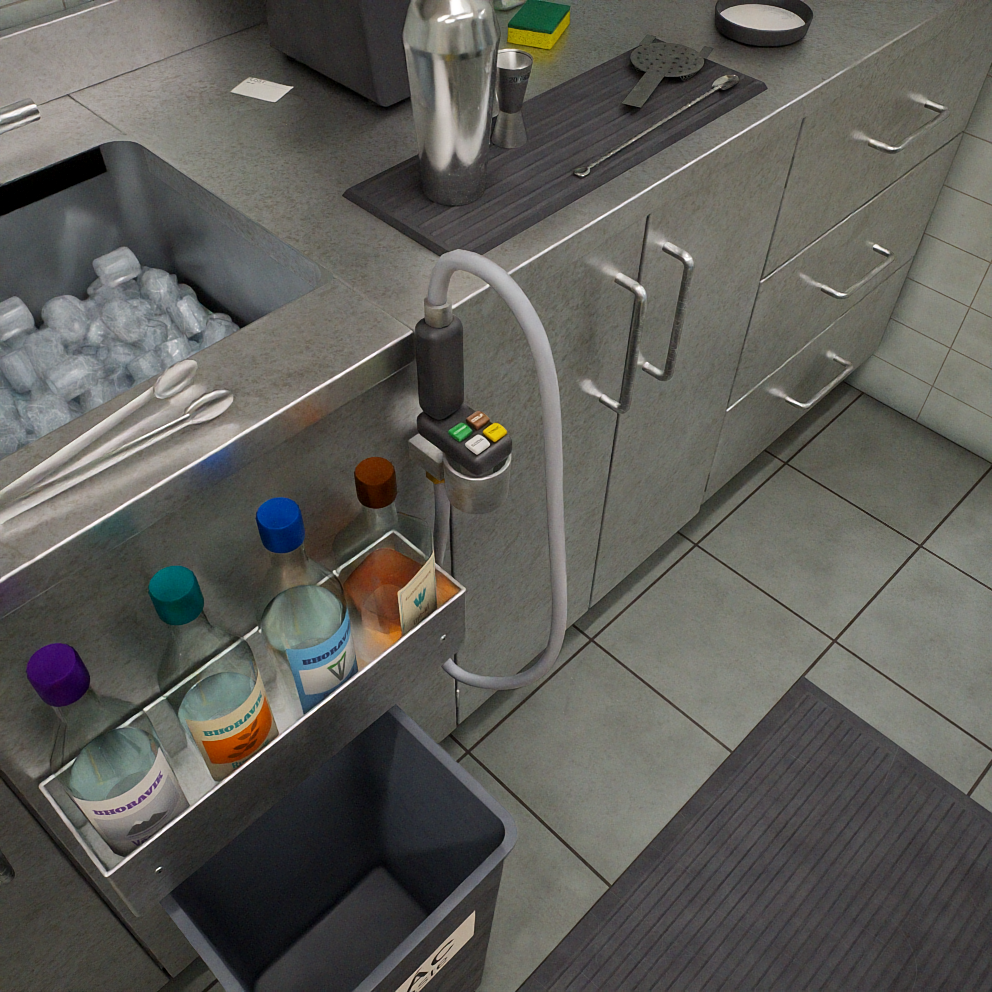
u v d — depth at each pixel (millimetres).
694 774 1538
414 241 934
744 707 1616
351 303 871
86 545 707
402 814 1217
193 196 1024
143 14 1130
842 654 1685
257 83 1138
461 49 832
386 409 897
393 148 1046
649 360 1247
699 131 1075
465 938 1074
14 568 675
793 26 1235
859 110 1293
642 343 1206
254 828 1109
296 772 912
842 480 1952
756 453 1800
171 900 918
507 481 910
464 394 978
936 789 1517
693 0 1303
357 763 1206
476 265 743
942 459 1992
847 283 1644
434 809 1111
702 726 1593
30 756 805
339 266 907
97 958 1067
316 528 920
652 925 1381
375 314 861
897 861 1443
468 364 954
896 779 1528
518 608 1384
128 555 758
